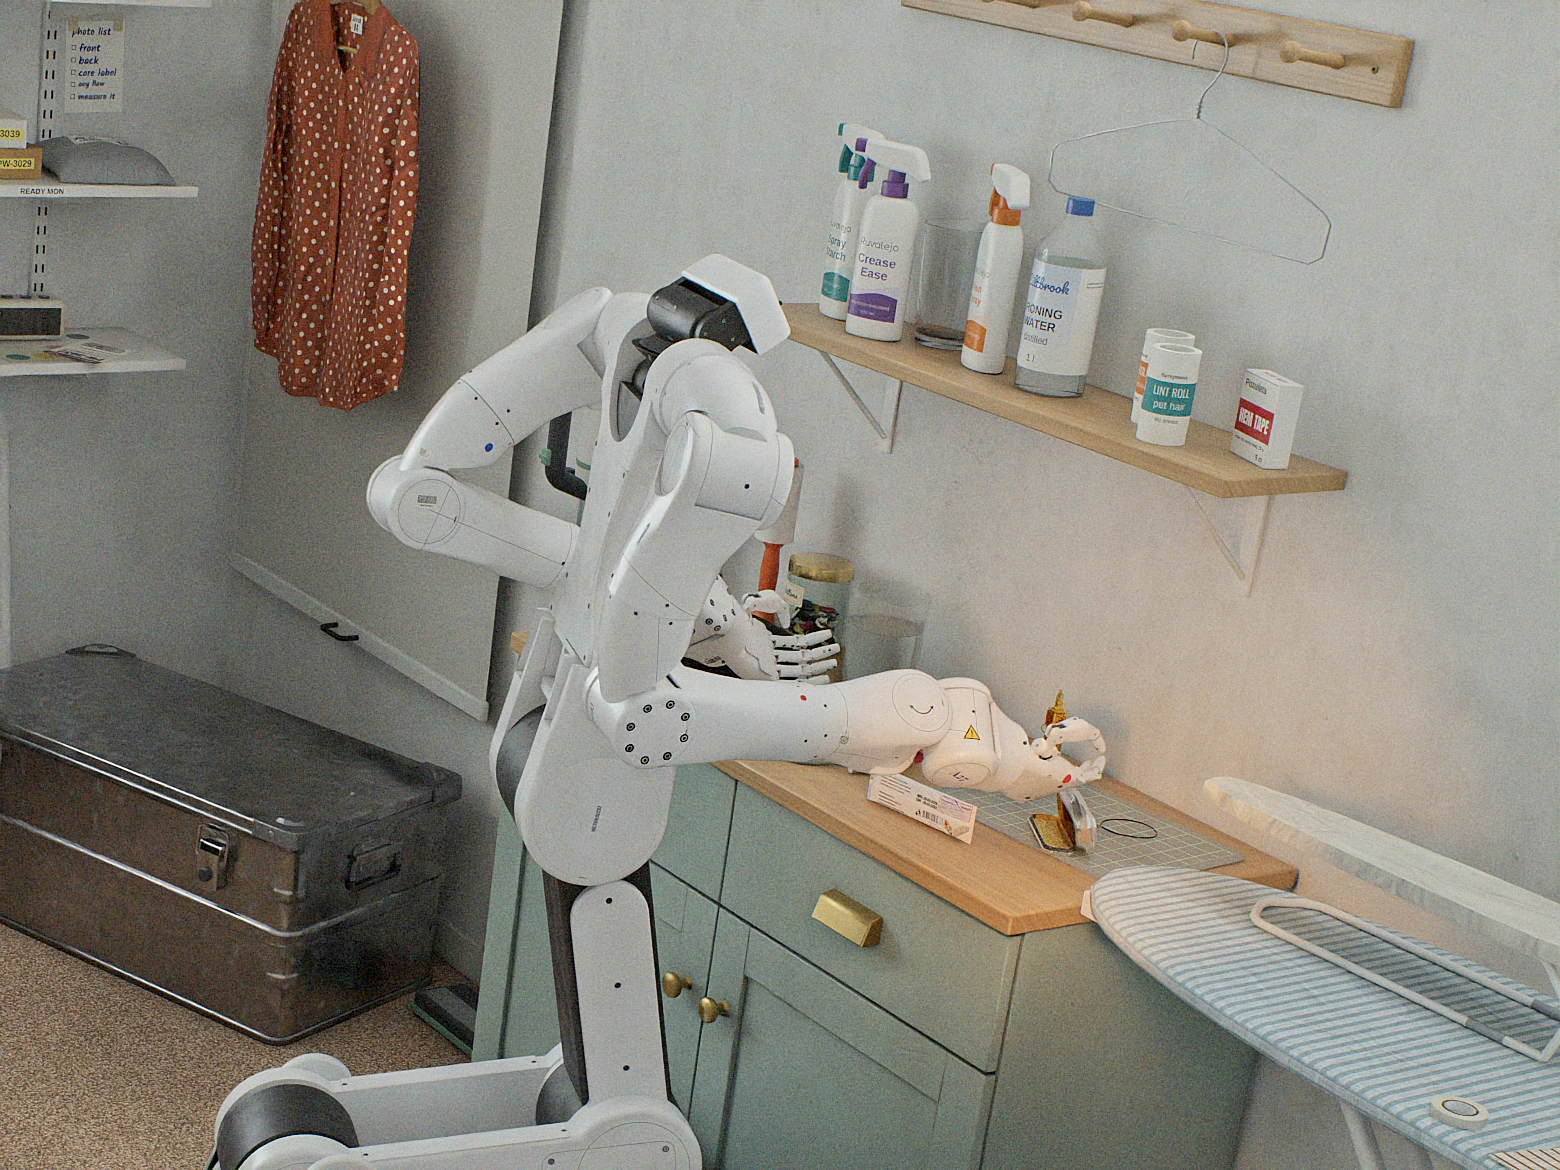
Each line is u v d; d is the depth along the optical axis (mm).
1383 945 2811
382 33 4370
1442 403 2959
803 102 3772
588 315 3099
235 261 5069
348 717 4949
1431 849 3025
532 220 4270
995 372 3372
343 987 4458
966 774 2971
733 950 3371
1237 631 3224
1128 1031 3113
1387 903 3081
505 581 4489
